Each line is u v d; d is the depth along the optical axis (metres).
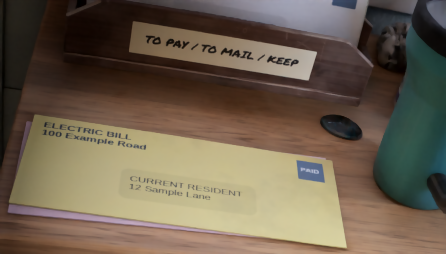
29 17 0.807
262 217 0.580
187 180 0.587
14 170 0.549
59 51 0.670
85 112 0.618
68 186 0.548
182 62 0.676
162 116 0.641
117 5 0.630
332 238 0.584
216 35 0.661
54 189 0.542
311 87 0.711
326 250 0.577
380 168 0.641
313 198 0.612
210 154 0.617
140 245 0.530
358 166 0.665
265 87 0.705
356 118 0.719
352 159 0.670
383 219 0.622
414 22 0.558
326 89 0.715
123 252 0.526
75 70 0.656
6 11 0.798
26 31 0.818
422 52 0.554
